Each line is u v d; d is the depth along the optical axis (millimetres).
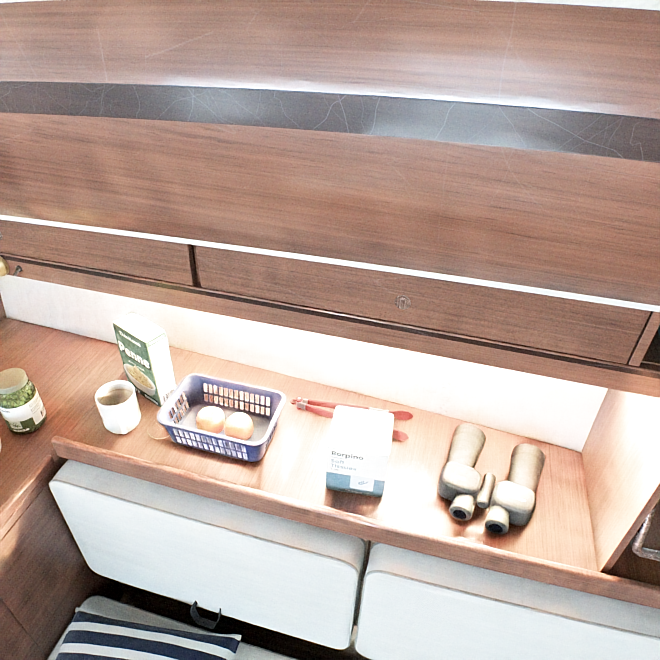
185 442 1108
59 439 1063
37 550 1079
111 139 236
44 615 1134
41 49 223
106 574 1250
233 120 213
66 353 1385
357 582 966
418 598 927
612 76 169
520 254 217
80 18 212
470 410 1177
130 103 222
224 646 1123
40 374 1316
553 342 775
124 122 229
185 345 1359
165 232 280
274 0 191
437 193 209
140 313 1355
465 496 975
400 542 941
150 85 215
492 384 1125
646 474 788
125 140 234
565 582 887
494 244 217
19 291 1452
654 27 160
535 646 919
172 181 243
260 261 830
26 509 1028
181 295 915
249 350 1302
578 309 734
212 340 1324
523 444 1057
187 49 205
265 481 1040
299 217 237
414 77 187
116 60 216
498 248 218
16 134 250
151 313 1343
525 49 172
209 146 224
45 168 260
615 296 228
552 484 1053
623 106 172
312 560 950
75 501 1066
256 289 864
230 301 894
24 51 226
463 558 921
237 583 1070
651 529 972
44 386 1281
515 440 1145
